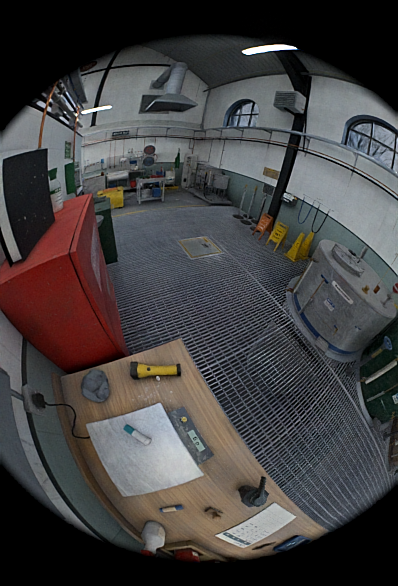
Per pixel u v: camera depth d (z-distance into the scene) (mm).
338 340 1683
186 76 2047
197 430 470
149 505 218
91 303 442
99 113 2250
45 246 312
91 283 447
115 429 383
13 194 141
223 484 333
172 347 705
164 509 209
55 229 379
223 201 4833
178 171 5957
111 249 2195
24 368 276
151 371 575
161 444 386
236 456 423
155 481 281
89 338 532
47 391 357
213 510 228
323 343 1789
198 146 5341
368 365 1487
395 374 925
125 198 4862
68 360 540
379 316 1196
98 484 222
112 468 275
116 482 237
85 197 626
